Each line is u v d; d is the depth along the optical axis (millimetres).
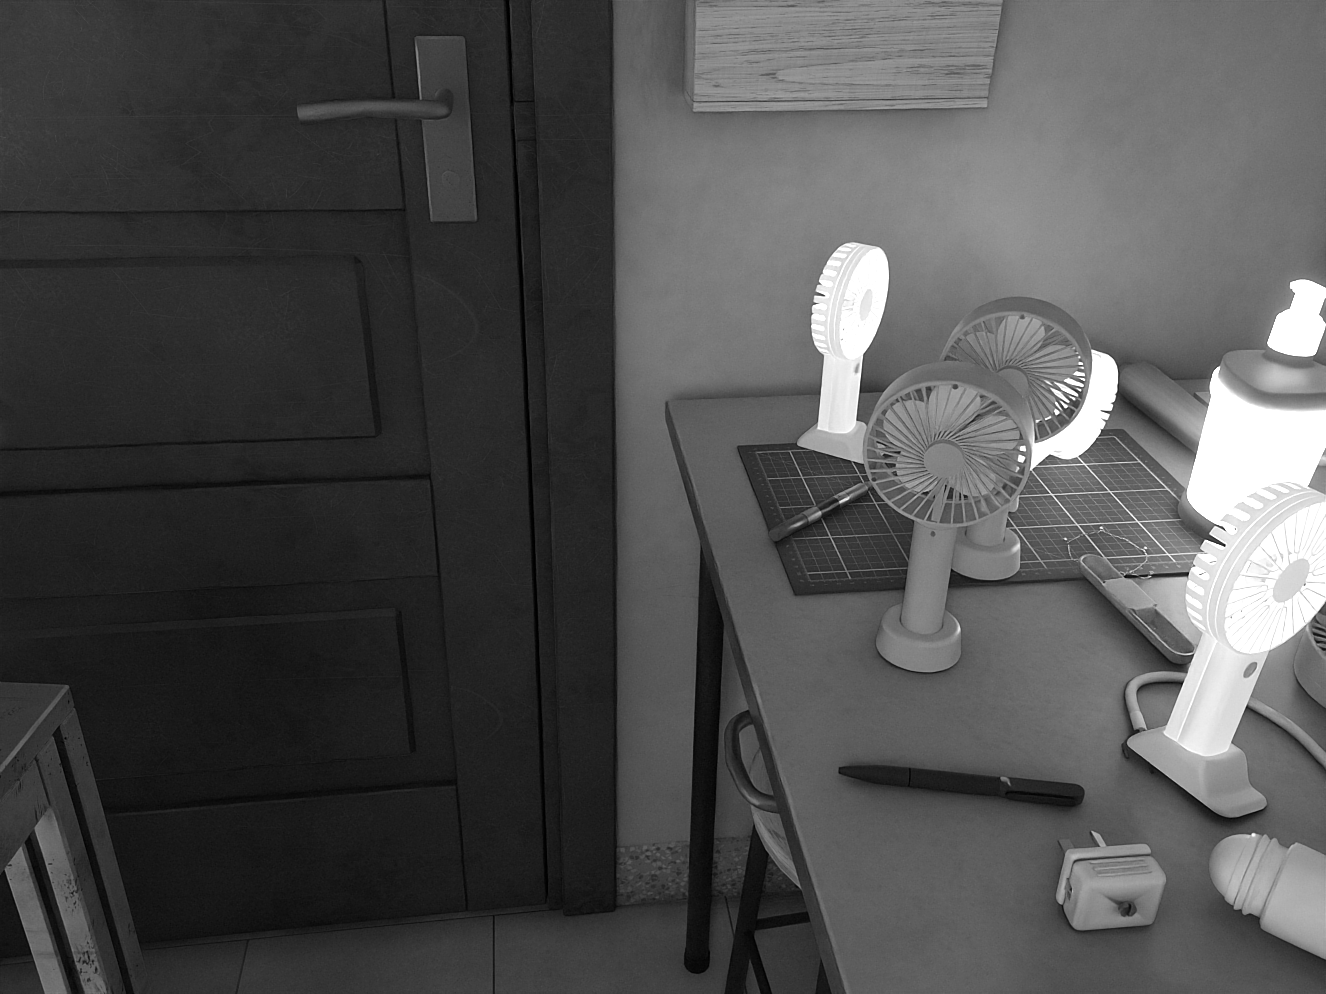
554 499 1269
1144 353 1294
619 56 1078
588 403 1220
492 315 1178
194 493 1231
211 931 1525
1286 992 597
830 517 980
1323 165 1216
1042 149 1170
